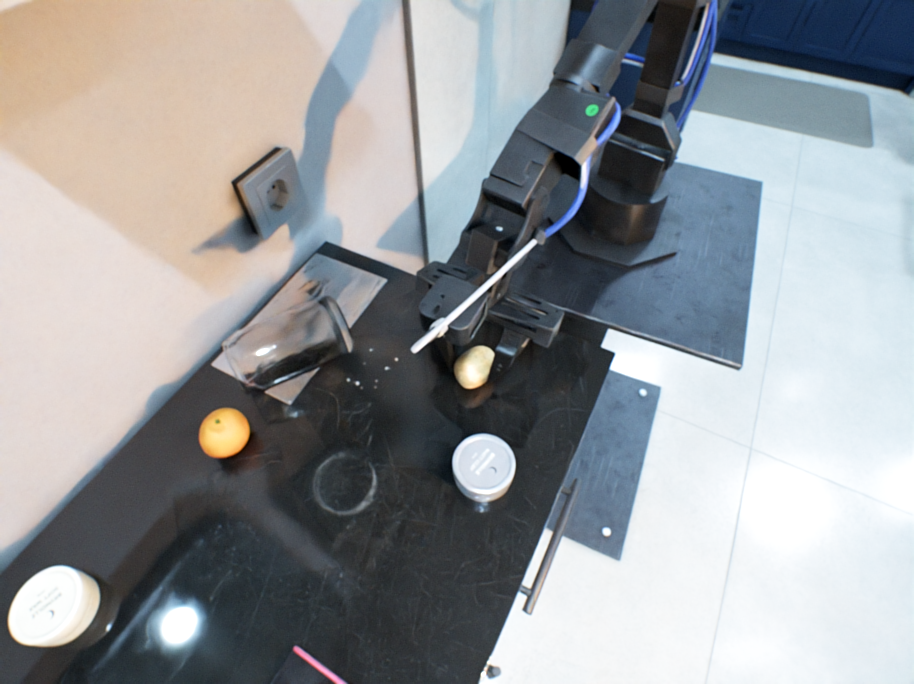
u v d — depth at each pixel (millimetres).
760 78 2607
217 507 488
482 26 921
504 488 468
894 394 1426
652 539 1205
